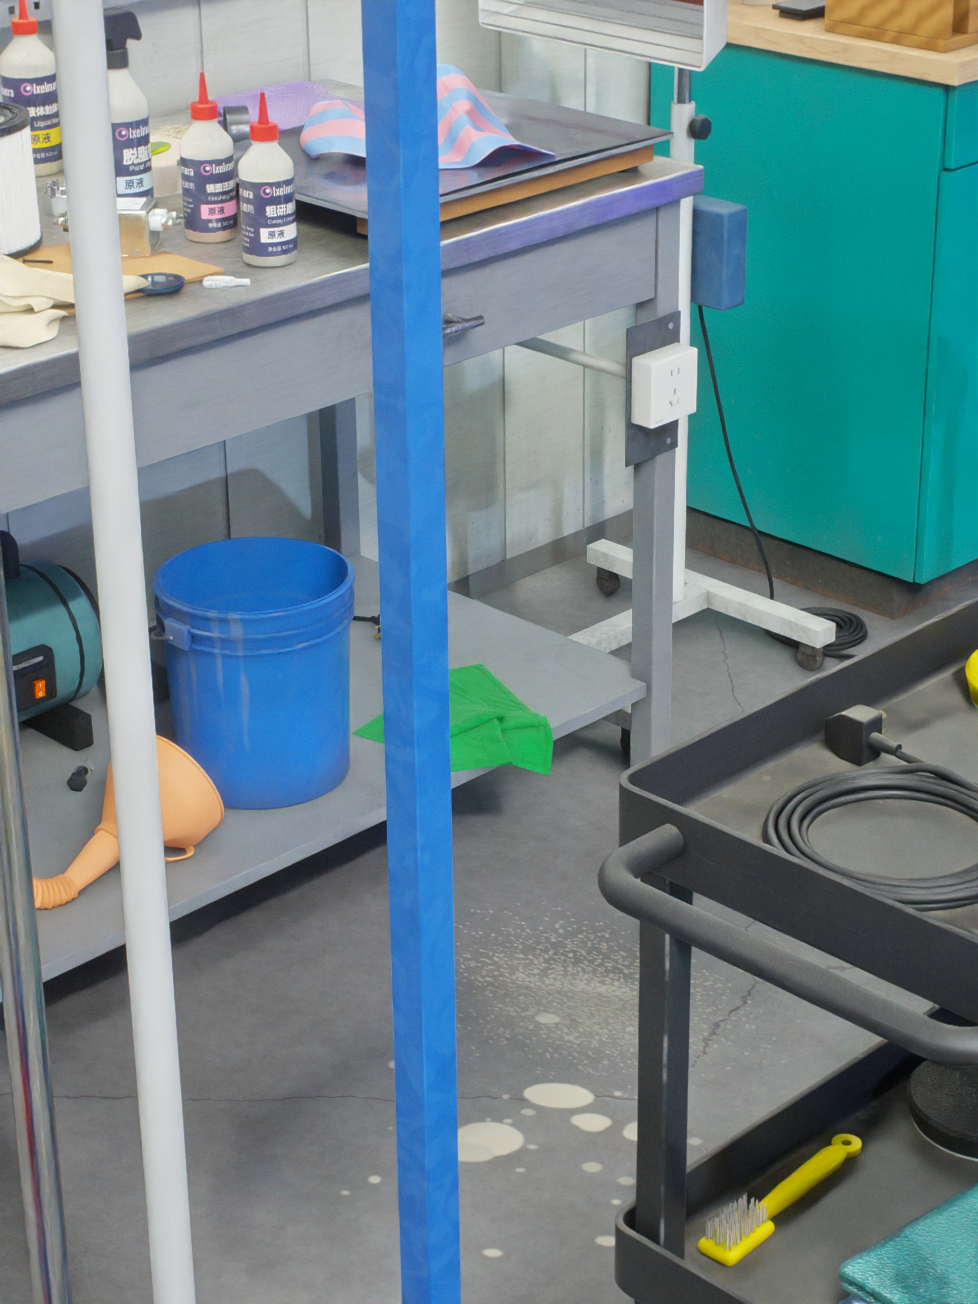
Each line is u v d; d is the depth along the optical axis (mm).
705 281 3917
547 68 4107
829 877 1718
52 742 3457
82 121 1246
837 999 1623
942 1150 2153
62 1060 3152
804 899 1740
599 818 3671
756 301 4237
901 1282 1924
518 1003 3251
